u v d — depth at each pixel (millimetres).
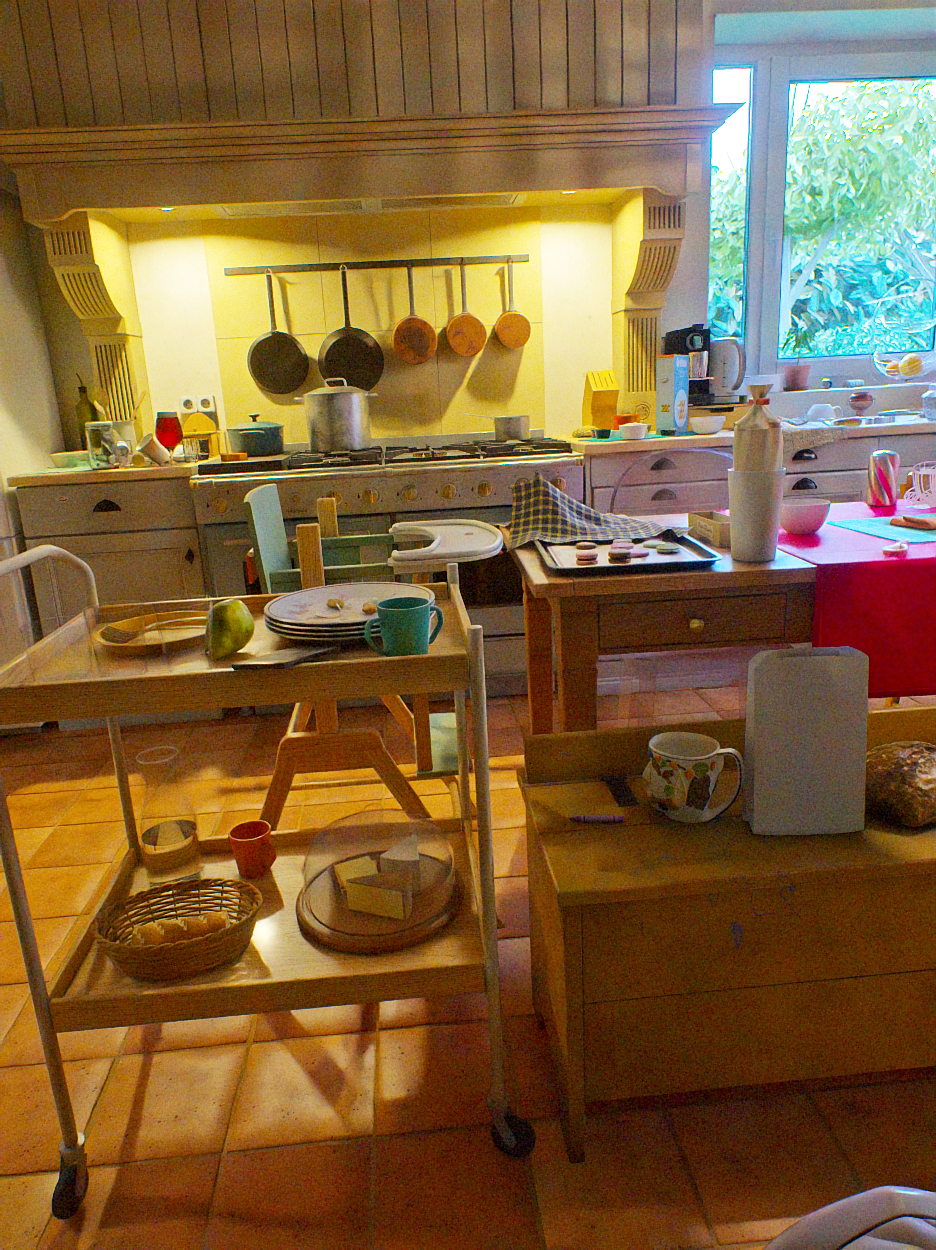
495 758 2567
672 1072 1182
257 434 3001
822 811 1154
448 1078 1369
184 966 1171
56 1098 1140
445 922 1255
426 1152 1237
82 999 1110
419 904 1296
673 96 2656
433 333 3231
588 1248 1084
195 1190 1197
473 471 2737
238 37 2526
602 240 3307
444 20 2554
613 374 3265
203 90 2554
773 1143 1220
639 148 2683
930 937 1155
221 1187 1198
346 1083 1370
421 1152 1237
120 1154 1262
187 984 1171
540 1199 1154
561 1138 1247
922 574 1484
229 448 3384
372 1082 1369
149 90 2554
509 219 3243
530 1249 1087
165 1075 1408
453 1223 1128
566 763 1362
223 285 3227
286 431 3384
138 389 3177
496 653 2937
